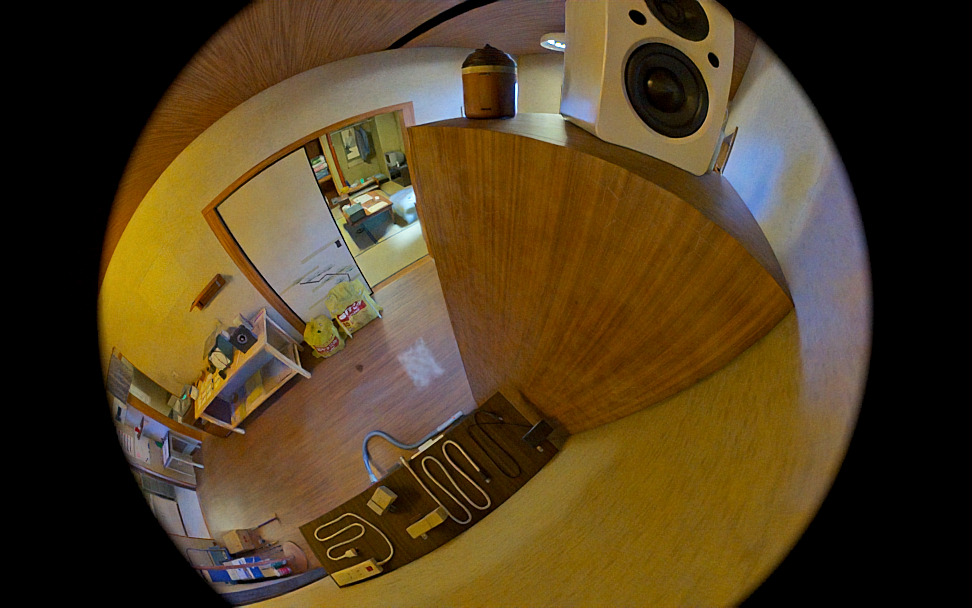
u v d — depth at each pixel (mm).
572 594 53
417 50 920
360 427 1596
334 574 201
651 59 82
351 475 1328
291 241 1425
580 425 424
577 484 230
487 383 906
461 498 417
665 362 178
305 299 1849
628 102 137
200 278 771
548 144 153
